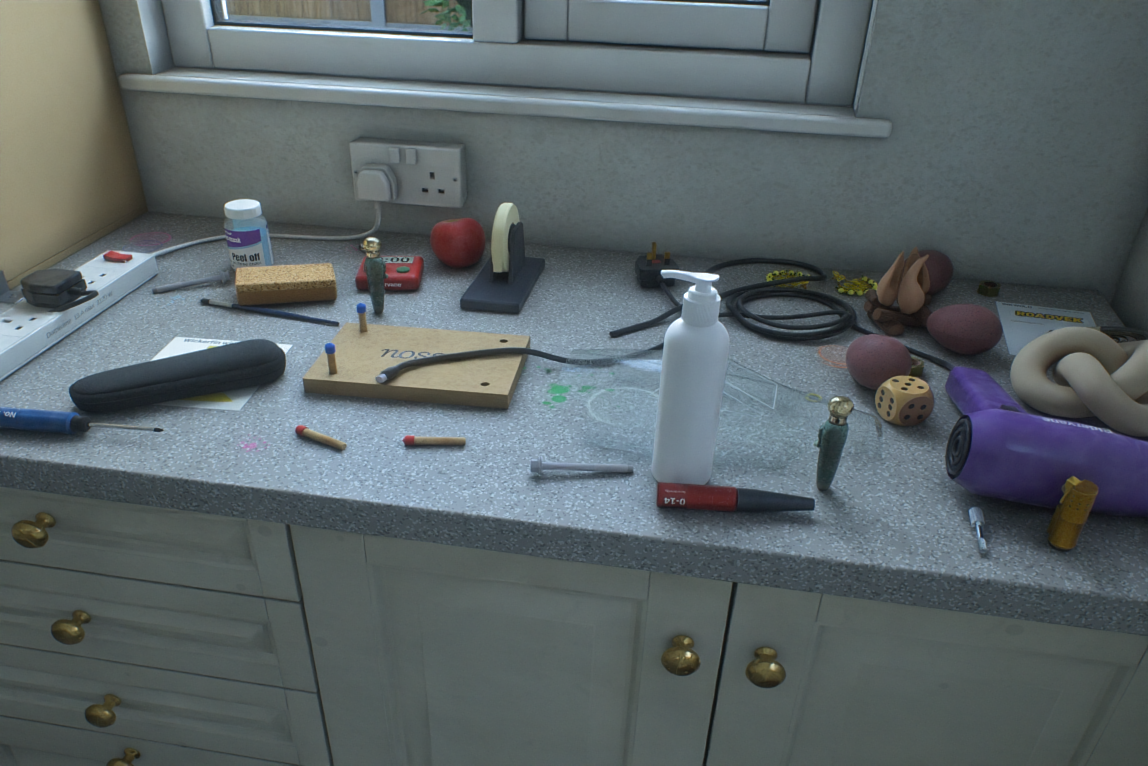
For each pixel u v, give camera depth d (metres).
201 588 0.944
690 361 0.729
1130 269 1.162
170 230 1.316
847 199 1.194
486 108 1.193
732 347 1.040
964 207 1.174
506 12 1.192
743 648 0.853
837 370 0.998
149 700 1.066
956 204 1.174
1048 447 0.748
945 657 0.824
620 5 1.184
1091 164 1.120
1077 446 0.748
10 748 1.186
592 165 1.229
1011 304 1.154
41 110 1.145
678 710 0.915
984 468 0.756
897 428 0.899
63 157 1.193
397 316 1.091
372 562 0.877
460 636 0.913
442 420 0.895
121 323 1.061
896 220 1.198
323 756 1.062
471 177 1.267
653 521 0.767
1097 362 0.874
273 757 1.081
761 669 0.821
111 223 1.302
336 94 1.217
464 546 0.790
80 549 0.940
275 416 0.896
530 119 1.210
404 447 0.854
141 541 0.929
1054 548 0.745
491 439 0.868
